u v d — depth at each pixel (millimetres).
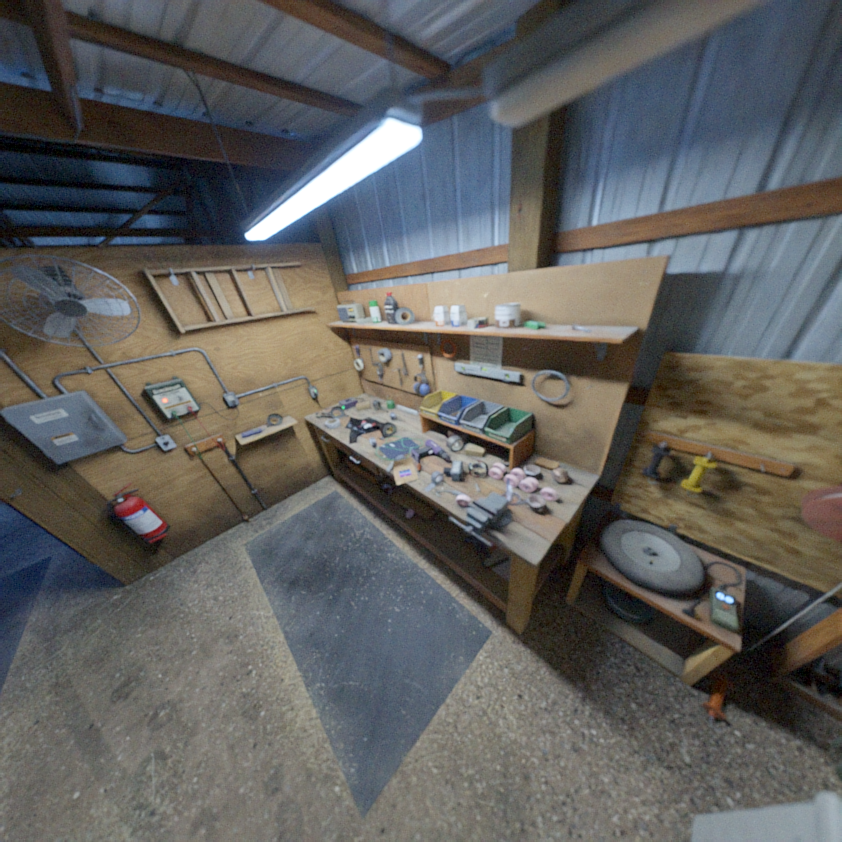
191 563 2171
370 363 2486
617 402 1184
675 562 1249
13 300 1354
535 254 1153
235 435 2228
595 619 1502
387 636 1565
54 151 3372
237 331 2016
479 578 1593
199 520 2247
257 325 2089
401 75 1268
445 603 1688
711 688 1241
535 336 1103
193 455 2075
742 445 1060
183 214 5060
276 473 2571
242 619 1742
